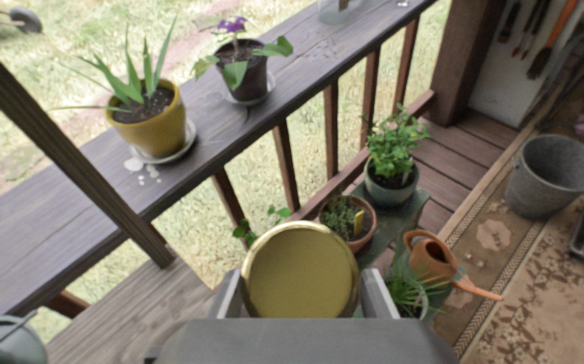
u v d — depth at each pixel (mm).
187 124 644
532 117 1656
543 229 1306
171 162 611
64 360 427
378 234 855
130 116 551
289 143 1000
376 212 893
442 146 1605
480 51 1394
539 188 1175
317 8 885
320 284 186
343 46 772
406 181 828
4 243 541
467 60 1370
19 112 262
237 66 599
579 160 1243
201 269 2273
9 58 4279
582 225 1295
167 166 606
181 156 611
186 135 620
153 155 597
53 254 521
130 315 453
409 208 891
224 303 165
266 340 126
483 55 1455
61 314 718
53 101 3579
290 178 1111
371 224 771
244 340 126
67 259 513
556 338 1086
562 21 1224
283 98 685
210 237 2465
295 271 190
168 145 579
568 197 1154
